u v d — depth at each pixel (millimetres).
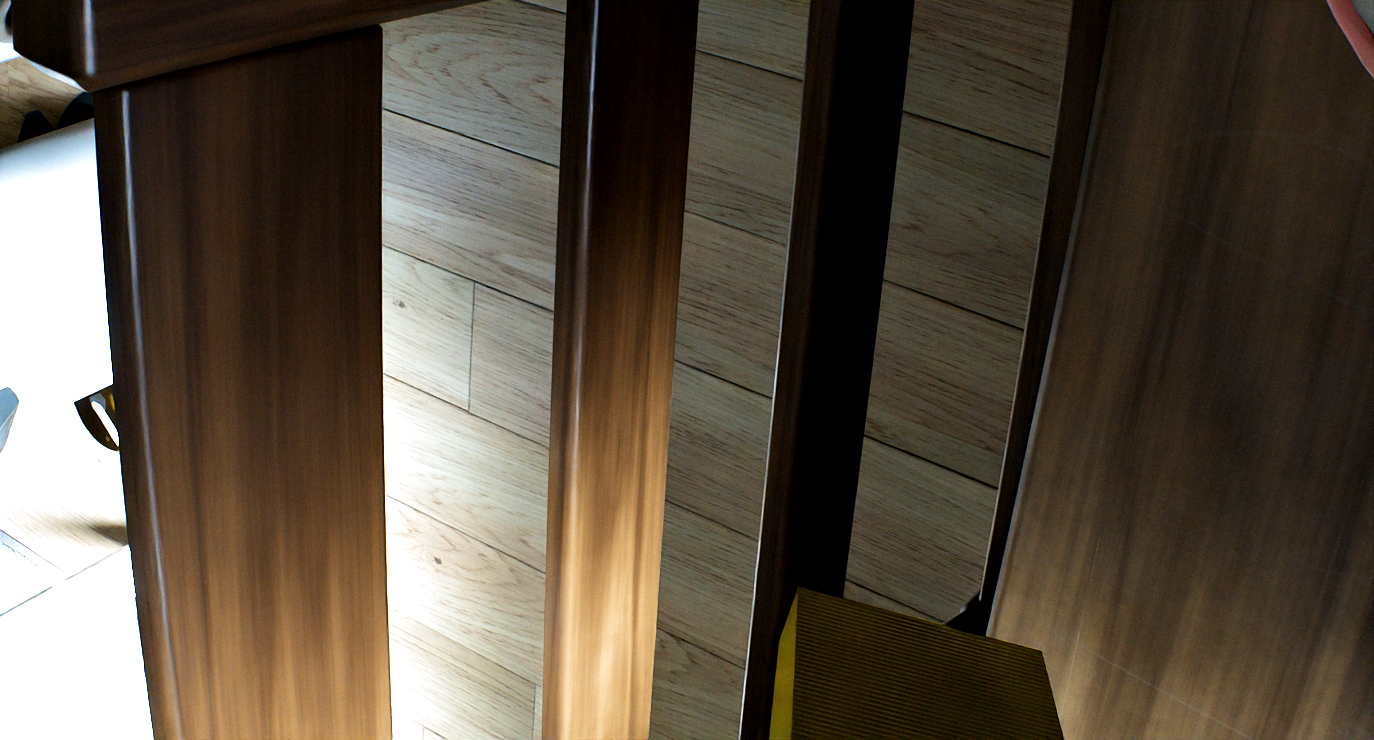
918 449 1299
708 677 1503
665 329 510
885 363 1290
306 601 436
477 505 1593
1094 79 669
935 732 74
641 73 462
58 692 2198
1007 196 1184
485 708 1692
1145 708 372
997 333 1227
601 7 442
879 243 583
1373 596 331
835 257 566
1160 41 318
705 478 1426
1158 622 363
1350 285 313
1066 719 385
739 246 1327
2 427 1482
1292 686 349
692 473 1432
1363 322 314
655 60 465
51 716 2236
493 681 1670
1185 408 342
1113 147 332
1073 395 356
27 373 1495
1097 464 358
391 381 1602
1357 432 322
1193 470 346
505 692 1666
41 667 2203
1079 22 664
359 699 464
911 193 1226
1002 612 385
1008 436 750
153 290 366
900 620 83
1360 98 299
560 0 1340
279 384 404
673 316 511
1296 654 346
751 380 1366
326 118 386
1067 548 369
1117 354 347
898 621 82
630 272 489
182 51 339
